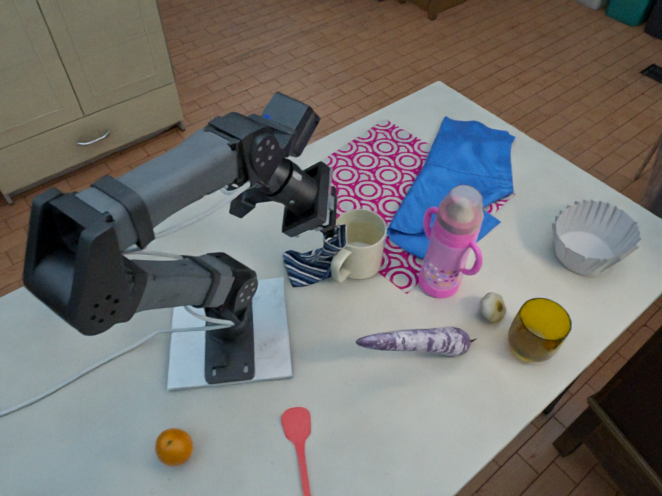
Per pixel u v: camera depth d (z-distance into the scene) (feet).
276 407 2.546
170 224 3.292
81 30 5.976
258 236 3.240
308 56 9.202
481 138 3.794
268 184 2.194
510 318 2.887
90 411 2.519
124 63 6.543
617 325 2.867
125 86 6.742
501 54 9.341
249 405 2.550
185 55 9.176
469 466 2.381
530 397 2.596
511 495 4.651
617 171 7.405
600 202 3.168
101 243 1.540
